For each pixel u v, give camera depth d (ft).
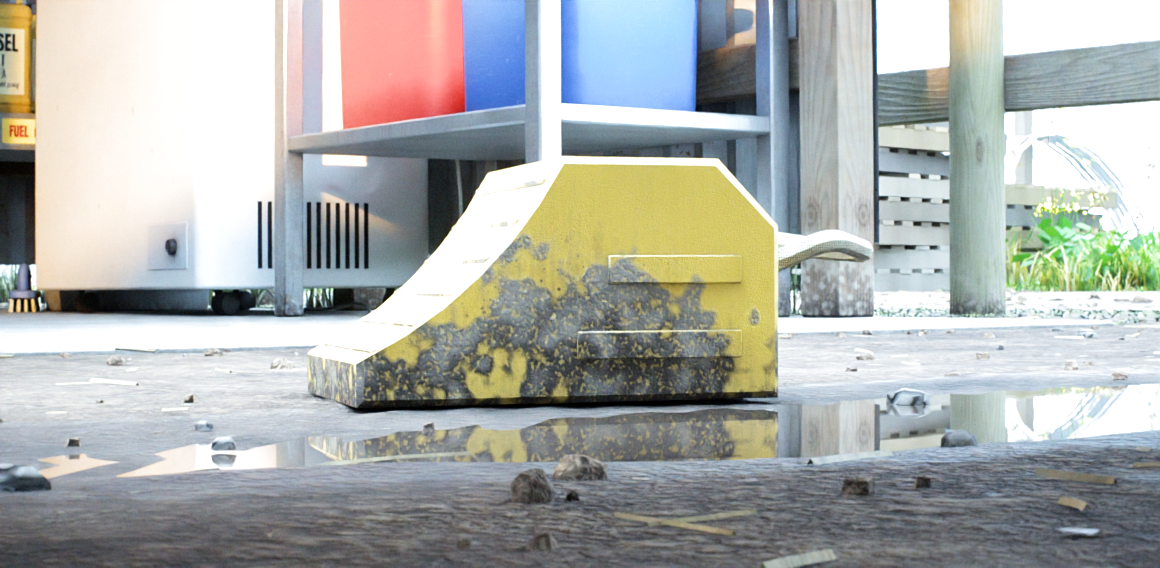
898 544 1.345
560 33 8.035
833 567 1.246
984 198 10.060
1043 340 5.848
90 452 2.175
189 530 1.432
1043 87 9.985
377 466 1.901
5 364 4.557
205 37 9.946
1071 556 1.266
